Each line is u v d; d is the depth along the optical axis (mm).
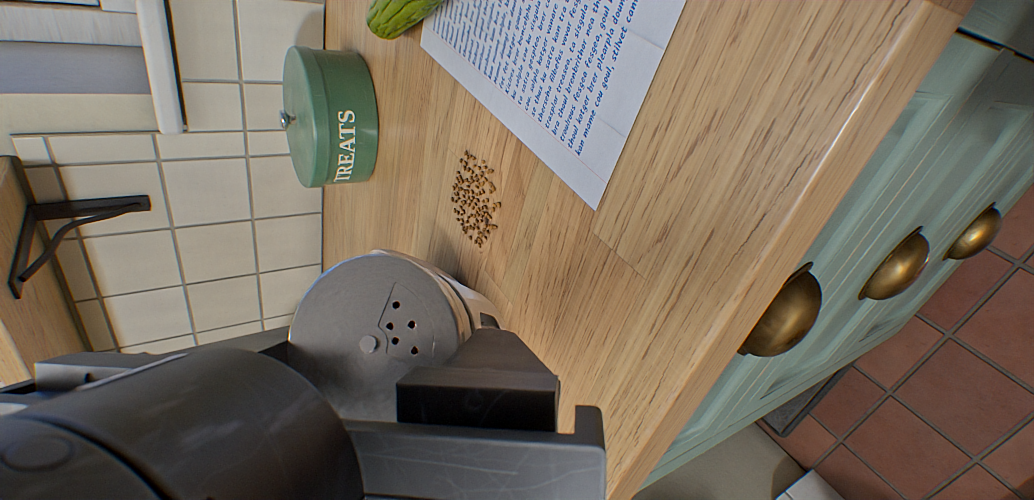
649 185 224
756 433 1150
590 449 87
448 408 102
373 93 499
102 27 647
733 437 1125
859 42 147
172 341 770
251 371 88
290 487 75
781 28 165
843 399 997
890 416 927
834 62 153
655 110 215
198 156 628
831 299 409
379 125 506
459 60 349
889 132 265
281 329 187
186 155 620
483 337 172
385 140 498
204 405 74
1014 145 437
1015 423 771
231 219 702
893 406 921
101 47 652
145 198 619
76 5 635
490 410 101
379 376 162
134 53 659
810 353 519
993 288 775
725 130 189
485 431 93
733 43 180
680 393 232
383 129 498
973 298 797
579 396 293
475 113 343
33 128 529
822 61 156
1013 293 752
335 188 691
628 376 255
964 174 410
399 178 481
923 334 863
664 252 223
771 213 178
